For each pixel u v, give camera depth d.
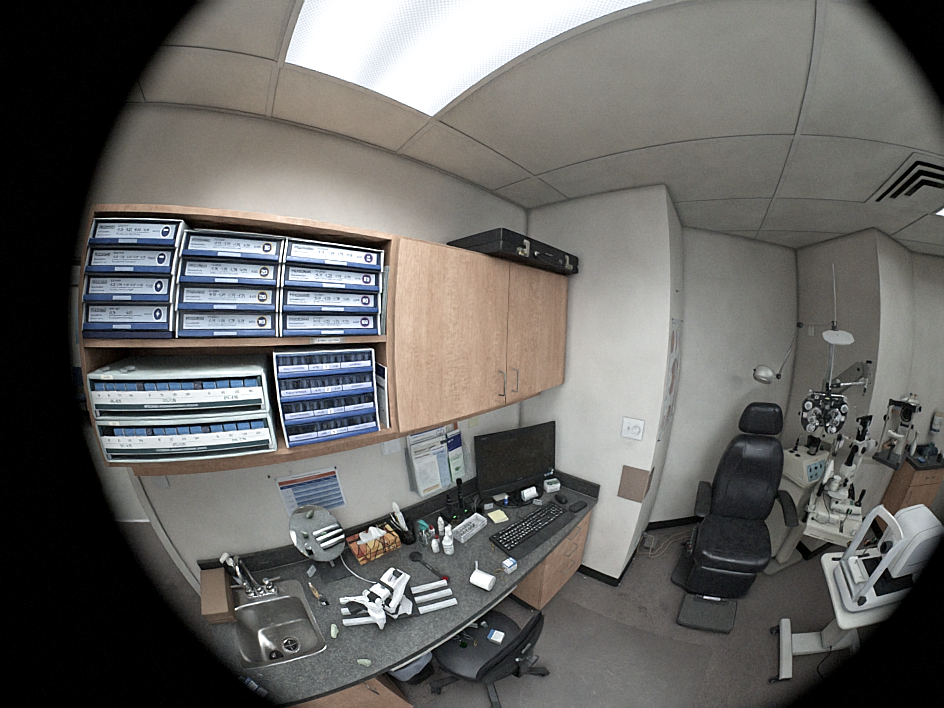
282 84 0.369
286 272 0.487
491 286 1.052
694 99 0.556
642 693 0.356
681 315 1.622
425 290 0.818
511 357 1.165
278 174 0.582
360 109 0.621
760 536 0.922
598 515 1.364
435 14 0.320
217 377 0.328
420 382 0.812
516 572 0.810
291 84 0.388
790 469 1.130
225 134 0.360
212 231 0.304
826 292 1.285
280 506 0.571
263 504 0.515
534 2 0.310
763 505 1.072
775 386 1.673
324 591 0.464
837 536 0.472
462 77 0.558
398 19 0.309
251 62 0.224
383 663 0.270
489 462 1.292
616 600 1.092
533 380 1.300
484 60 0.497
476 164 1.120
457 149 0.981
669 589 1.092
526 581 1.061
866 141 0.301
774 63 0.290
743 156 0.759
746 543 0.923
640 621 0.878
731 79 0.419
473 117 0.772
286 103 0.454
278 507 0.563
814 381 1.372
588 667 0.597
